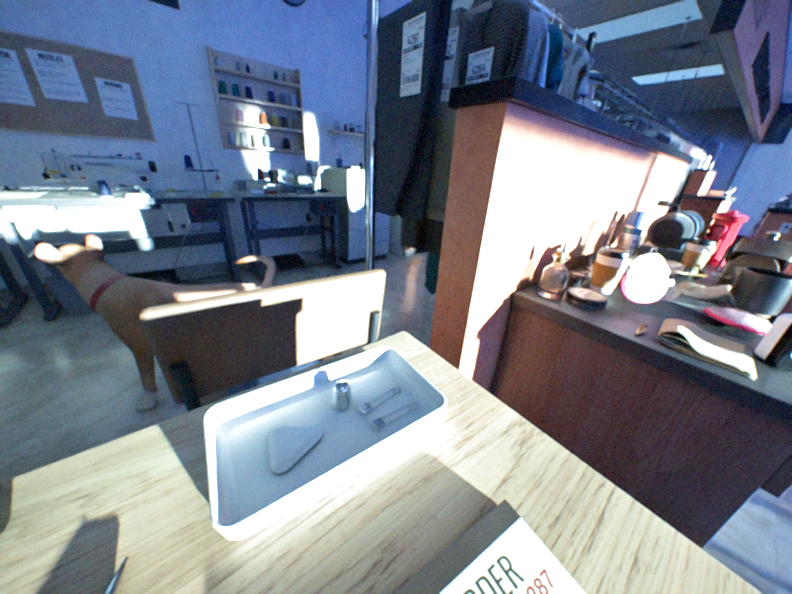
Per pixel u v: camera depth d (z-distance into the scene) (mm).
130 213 2225
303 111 2721
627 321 554
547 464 214
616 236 1022
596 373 556
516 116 446
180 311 414
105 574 143
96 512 167
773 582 843
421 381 263
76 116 1886
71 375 1401
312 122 2804
